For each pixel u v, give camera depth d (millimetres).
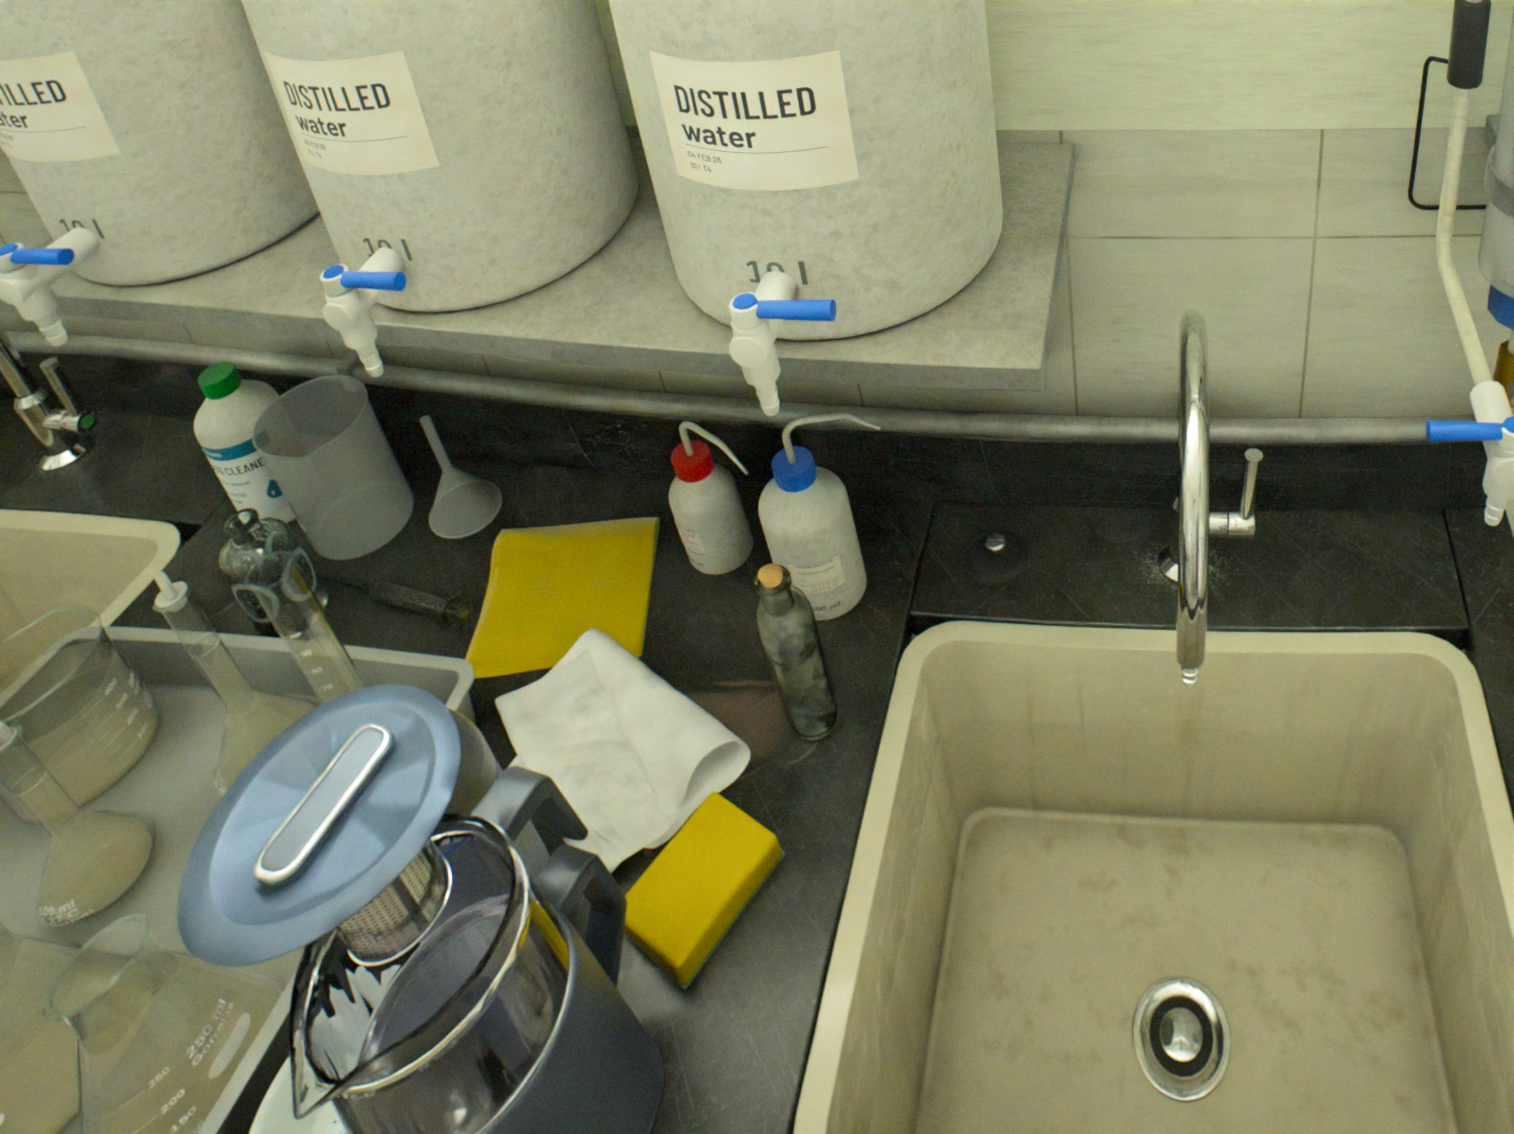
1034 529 992
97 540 1006
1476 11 696
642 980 652
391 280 617
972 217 698
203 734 807
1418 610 877
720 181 623
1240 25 812
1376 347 923
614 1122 546
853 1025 641
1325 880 914
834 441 1008
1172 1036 813
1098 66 839
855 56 598
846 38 592
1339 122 837
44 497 1043
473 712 811
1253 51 820
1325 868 924
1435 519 962
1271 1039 809
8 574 1048
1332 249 885
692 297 698
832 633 896
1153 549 962
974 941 887
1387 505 974
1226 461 967
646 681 826
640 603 921
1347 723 890
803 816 748
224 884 402
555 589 934
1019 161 846
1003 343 662
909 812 802
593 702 820
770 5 573
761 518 876
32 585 1052
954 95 656
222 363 971
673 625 905
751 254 642
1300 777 930
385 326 696
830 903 691
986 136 705
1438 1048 796
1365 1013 820
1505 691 799
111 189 700
